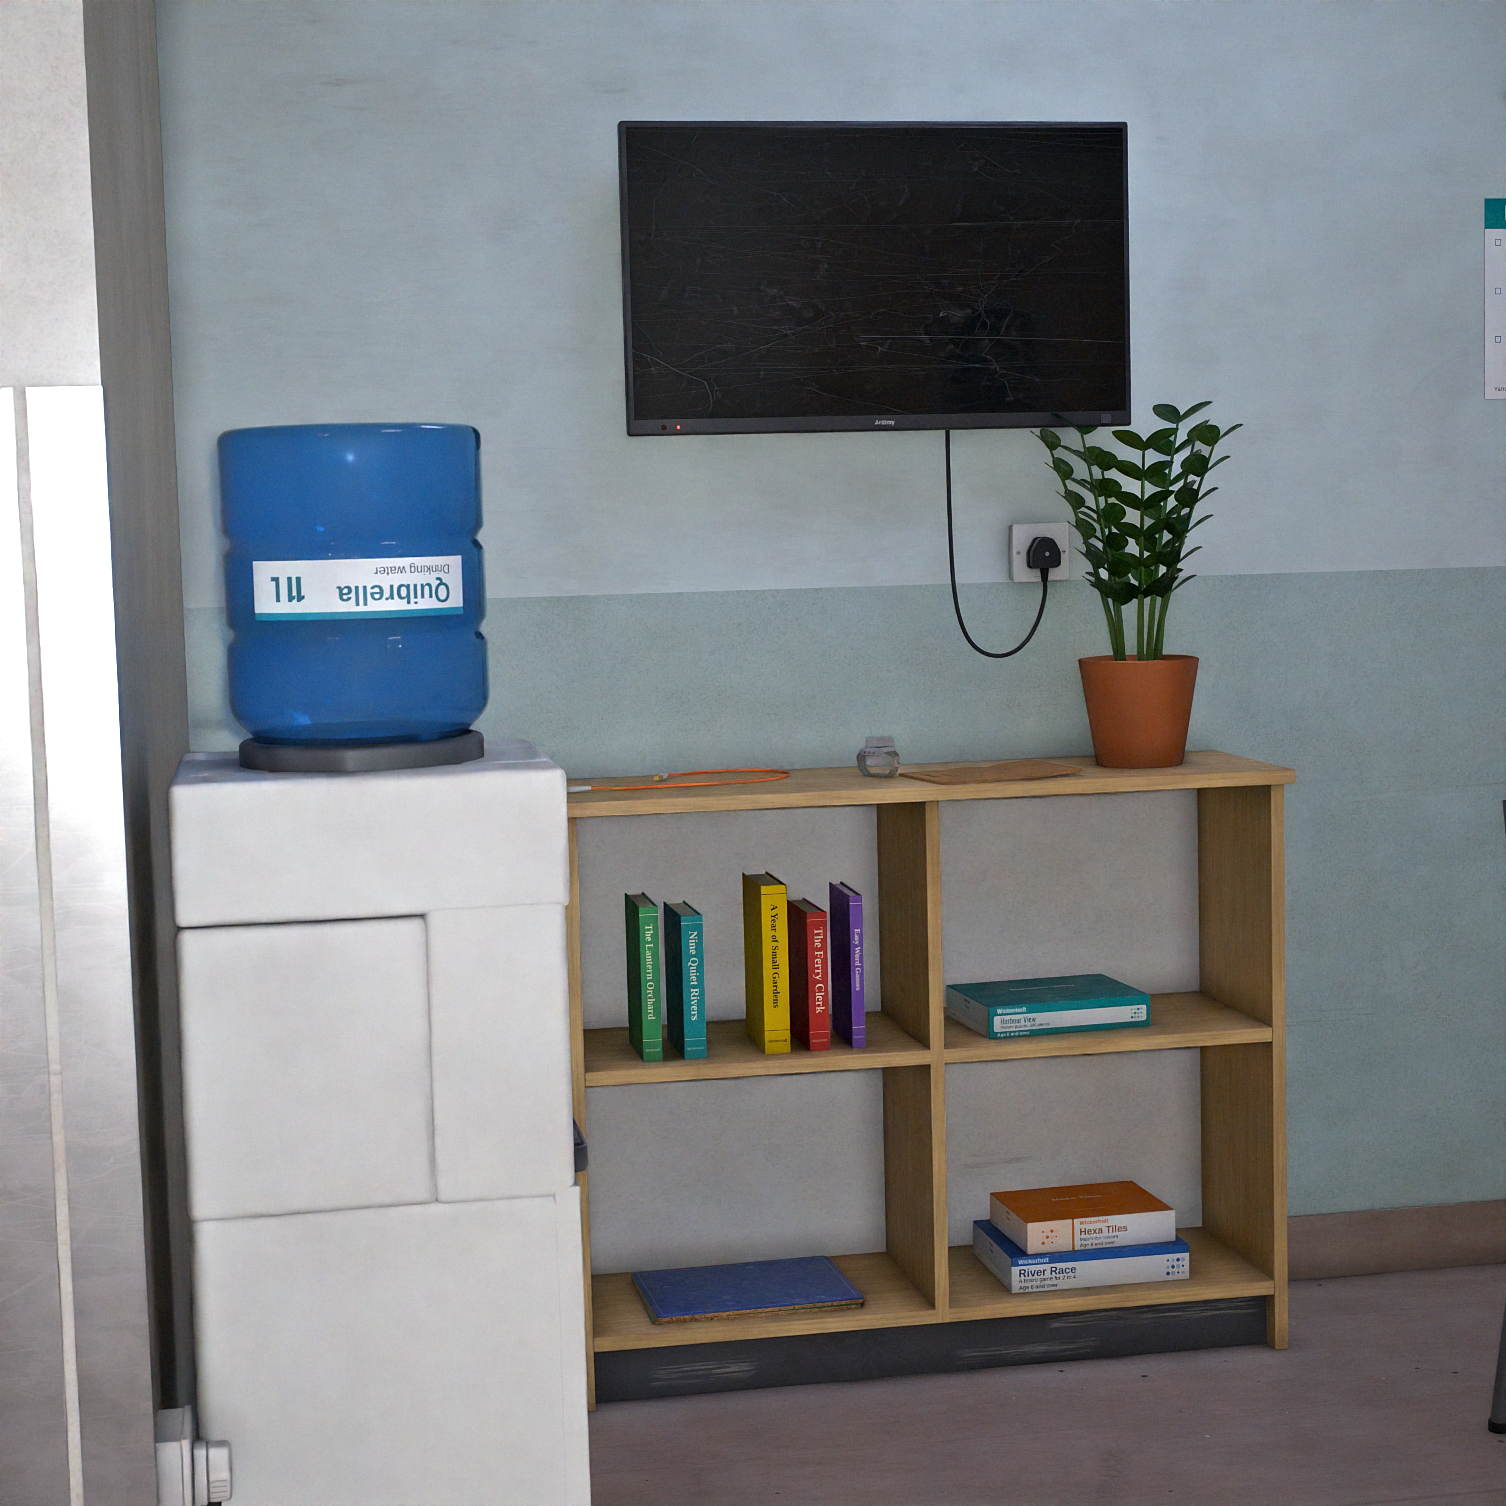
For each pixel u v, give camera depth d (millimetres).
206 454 3529
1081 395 3672
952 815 3754
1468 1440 3247
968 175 3614
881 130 3586
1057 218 3643
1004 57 3686
